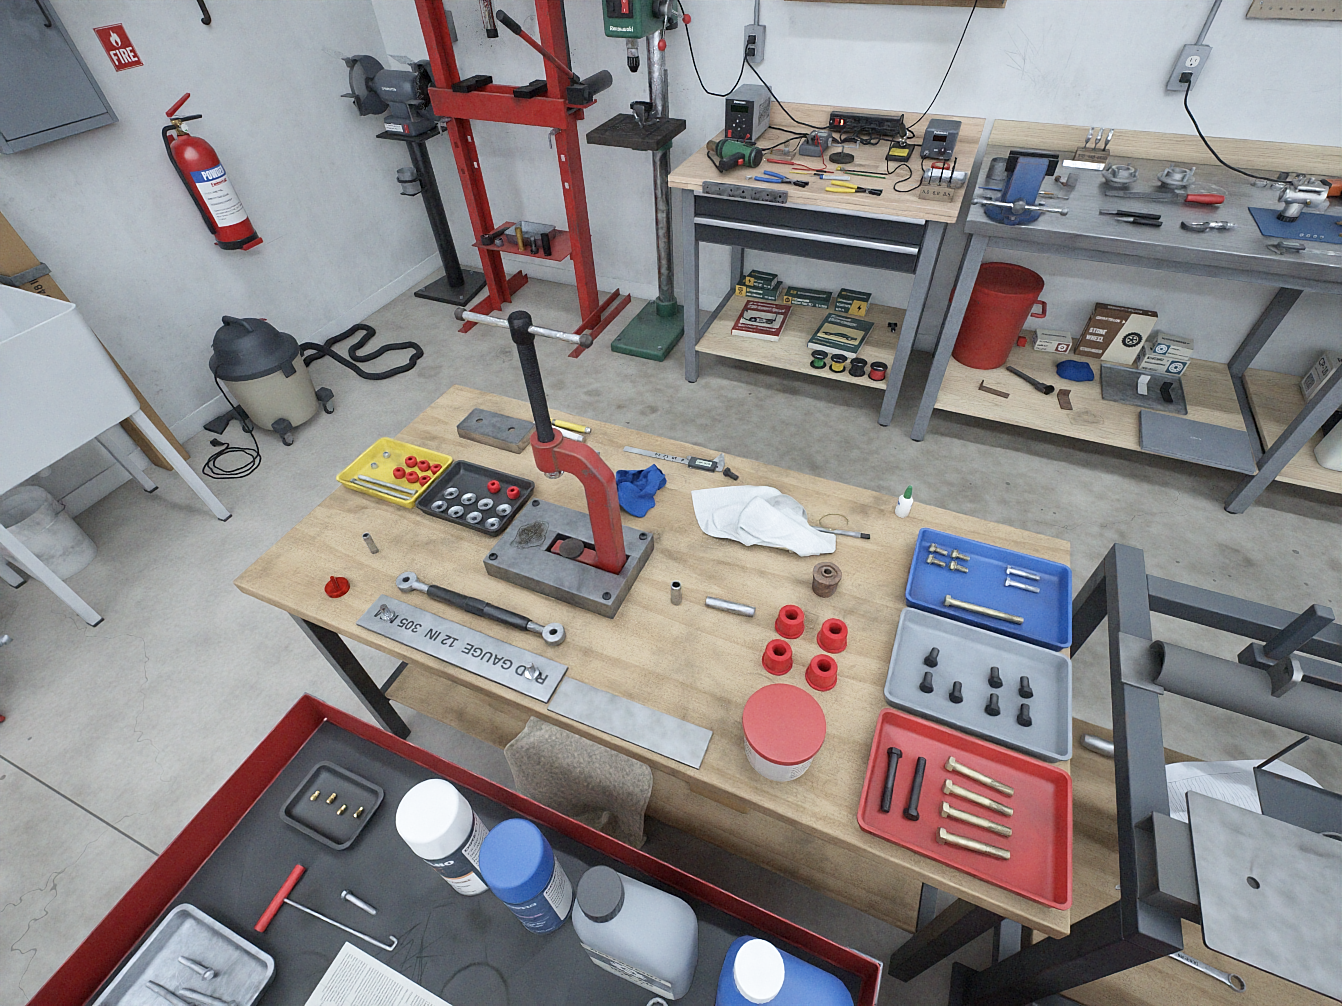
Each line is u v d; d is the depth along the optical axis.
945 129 2.186
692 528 1.279
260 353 2.441
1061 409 2.371
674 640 1.098
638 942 0.552
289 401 2.587
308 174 2.897
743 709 1.007
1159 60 2.051
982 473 2.430
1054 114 2.248
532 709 1.021
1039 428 2.317
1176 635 1.917
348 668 1.471
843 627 1.063
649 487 1.318
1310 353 2.425
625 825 1.579
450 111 2.693
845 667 1.053
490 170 3.308
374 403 2.854
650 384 2.897
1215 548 2.145
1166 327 2.559
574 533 1.218
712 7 2.437
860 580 1.177
